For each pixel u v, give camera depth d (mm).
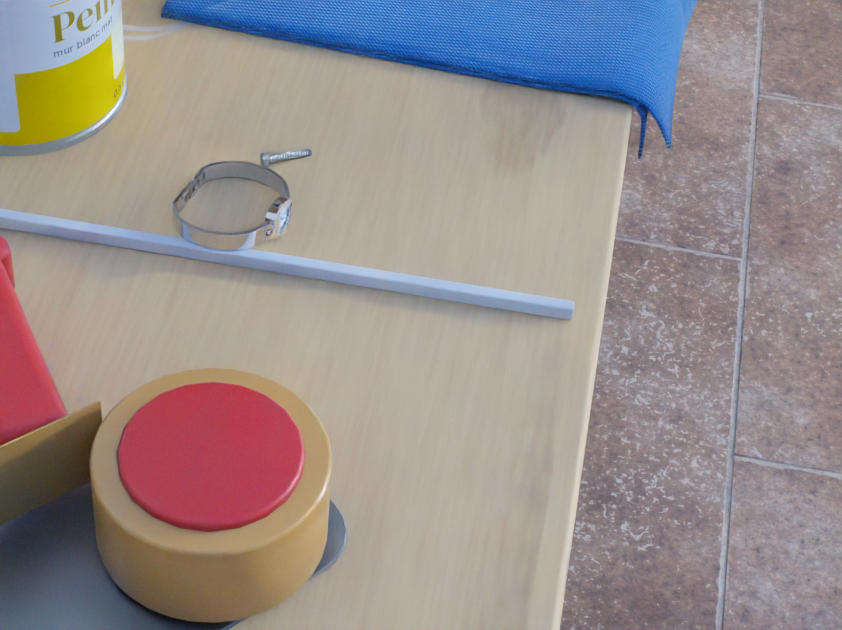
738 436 1947
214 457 715
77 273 858
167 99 948
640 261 2118
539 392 830
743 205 2198
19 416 740
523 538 773
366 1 1008
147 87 953
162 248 868
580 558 1822
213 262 870
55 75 881
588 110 968
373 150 933
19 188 894
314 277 866
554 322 860
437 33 993
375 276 861
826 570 1835
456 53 983
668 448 1928
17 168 904
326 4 1003
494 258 887
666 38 1020
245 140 931
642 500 1878
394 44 984
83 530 753
